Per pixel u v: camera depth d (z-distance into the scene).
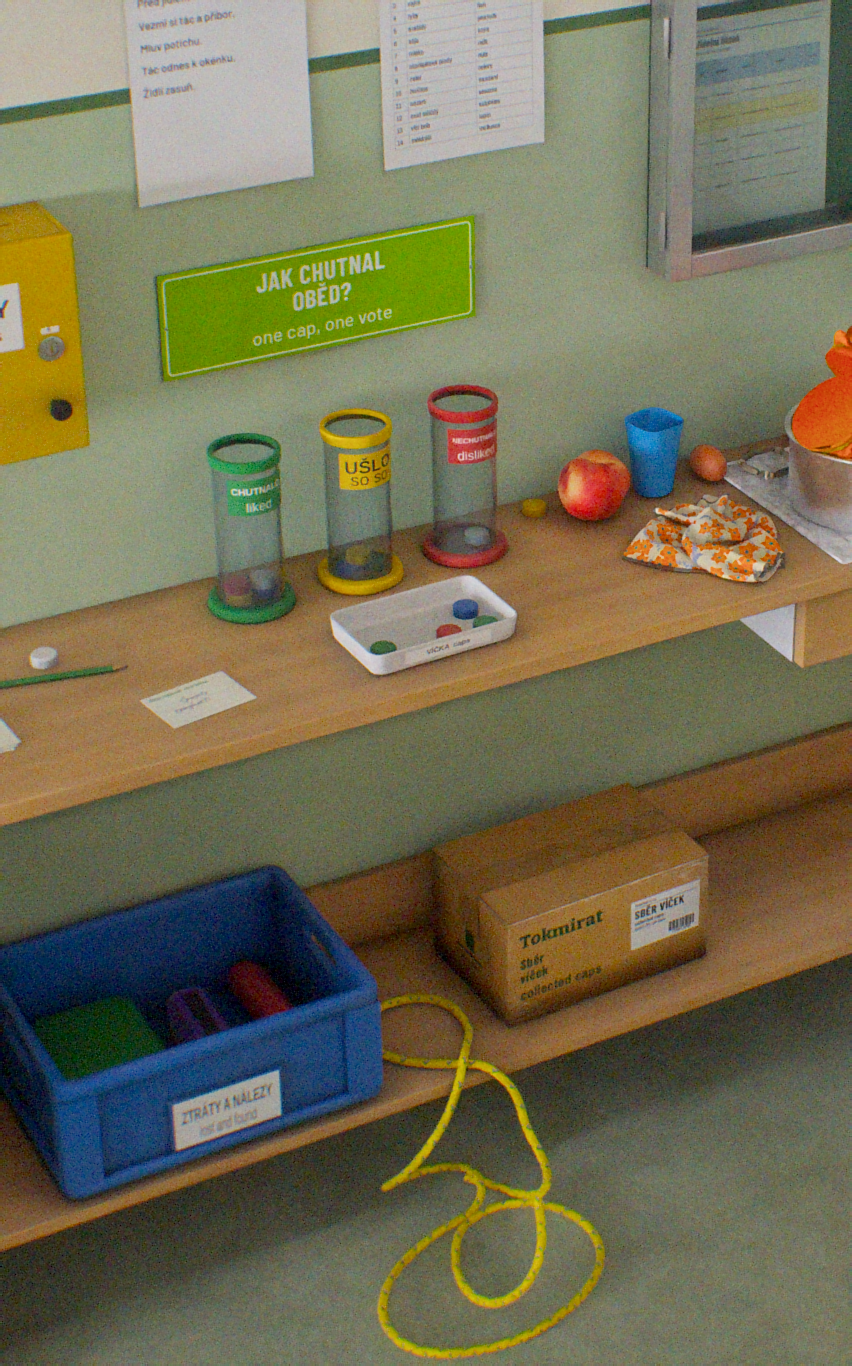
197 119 3.171
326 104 3.250
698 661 3.879
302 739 3.134
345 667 3.233
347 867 3.710
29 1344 3.391
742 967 3.711
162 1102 3.298
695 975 3.695
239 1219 3.590
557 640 3.295
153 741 3.087
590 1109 3.791
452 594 3.367
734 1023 3.960
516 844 3.673
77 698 3.165
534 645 3.284
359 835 3.699
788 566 3.463
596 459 3.552
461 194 3.390
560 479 3.539
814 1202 3.634
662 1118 3.776
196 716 3.132
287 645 3.276
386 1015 3.611
